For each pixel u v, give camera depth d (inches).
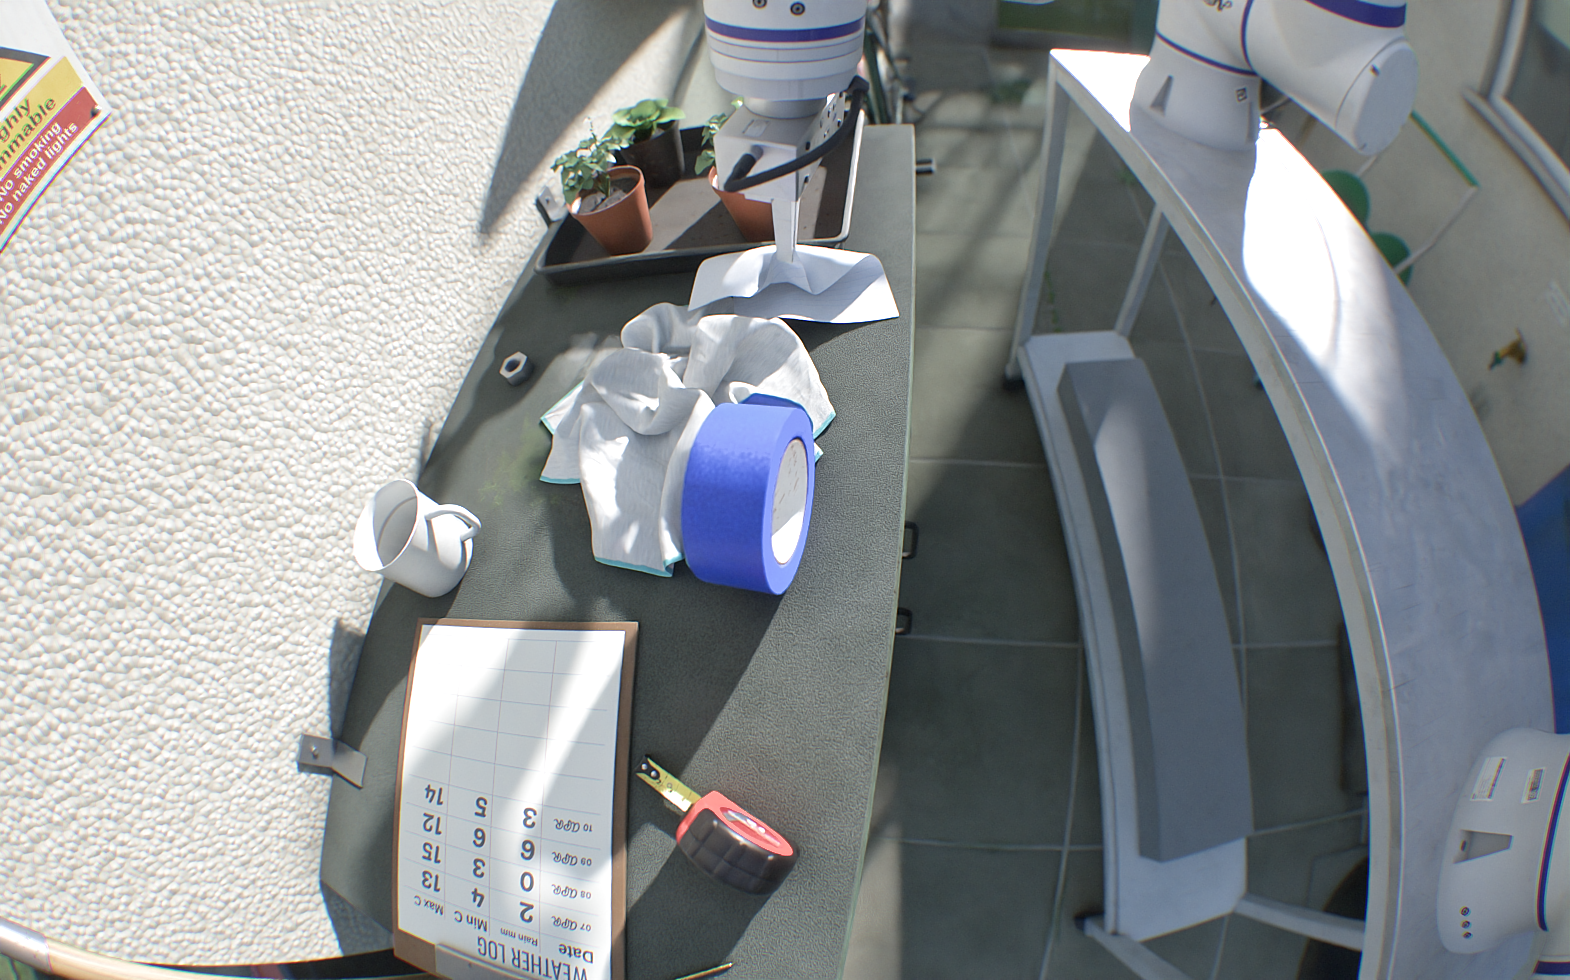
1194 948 29.09
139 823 6.98
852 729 13.44
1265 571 42.86
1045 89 87.80
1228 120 18.30
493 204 23.06
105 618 7.55
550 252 23.63
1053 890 35.84
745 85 11.40
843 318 19.36
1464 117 18.29
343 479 17.01
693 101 42.71
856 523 15.99
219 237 10.54
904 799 42.55
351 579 17.40
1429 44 18.12
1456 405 11.21
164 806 8.15
